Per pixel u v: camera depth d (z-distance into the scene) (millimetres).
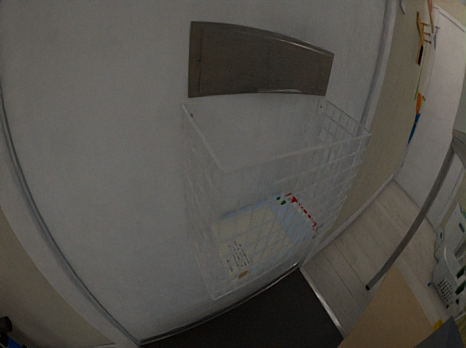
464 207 757
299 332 708
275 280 870
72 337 367
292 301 818
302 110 363
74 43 128
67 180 198
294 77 301
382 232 1171
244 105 293
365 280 891
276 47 255
